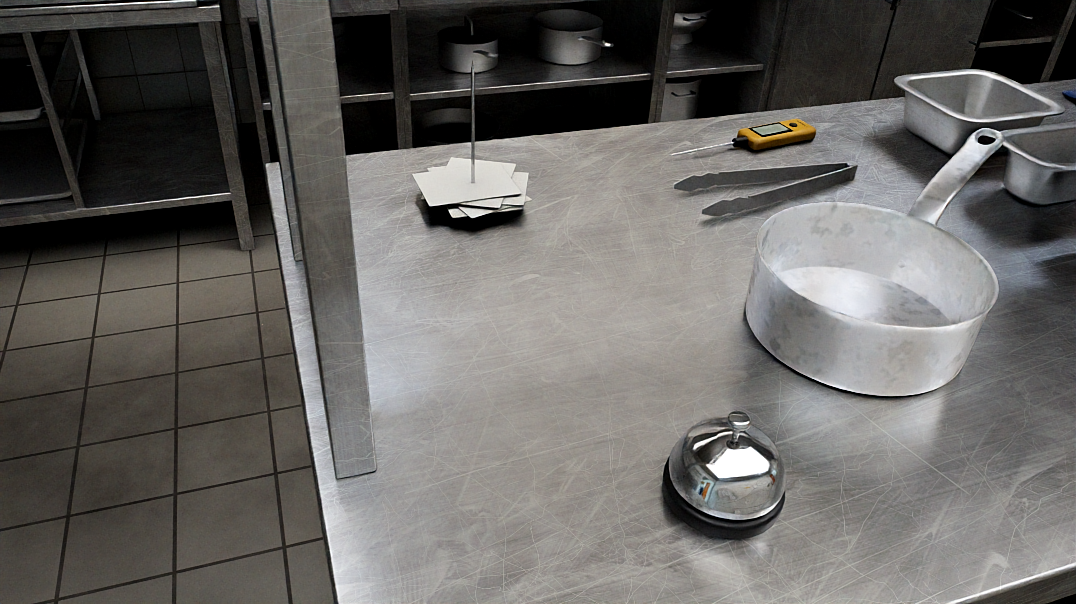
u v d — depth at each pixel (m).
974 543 0.585
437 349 0.735
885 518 0.600
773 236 0.807
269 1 0.413
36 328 2.160
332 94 0.448
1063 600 0.700
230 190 2.378
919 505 0.612
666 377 0.717
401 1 2.188
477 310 0.784
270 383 2.026
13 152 2.510
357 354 0.551
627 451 0.644
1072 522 0.604
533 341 0.749
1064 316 0.815
